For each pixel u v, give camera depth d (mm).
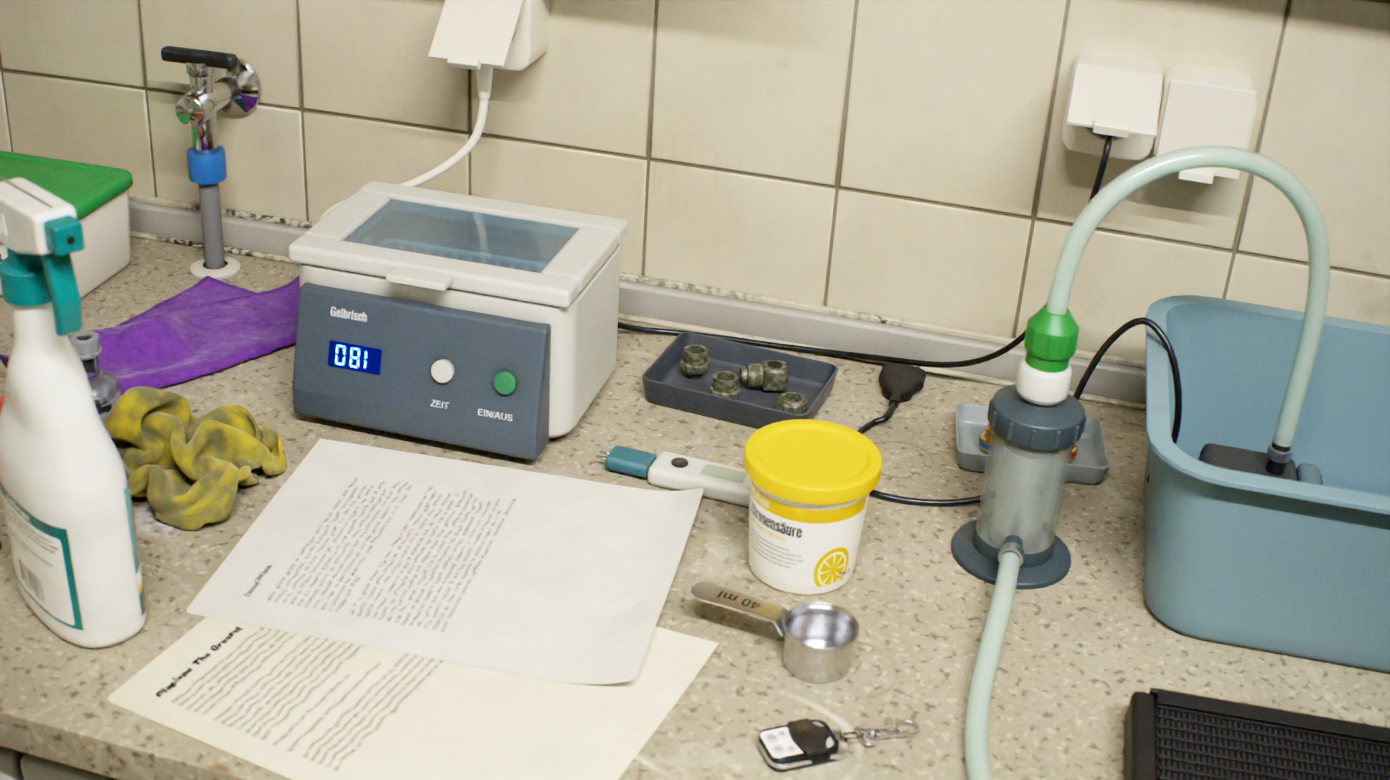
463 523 1049
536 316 1084
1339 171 1133
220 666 904
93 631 899
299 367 1128
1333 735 862
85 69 1375
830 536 977
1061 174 1191
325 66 1312
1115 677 944
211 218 1337
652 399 1200
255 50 1322
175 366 1194
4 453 883
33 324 840
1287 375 1115
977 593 1013
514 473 1106
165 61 1350
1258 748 852
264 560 997
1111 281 1219
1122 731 900
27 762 909
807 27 1191
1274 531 920
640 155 1275
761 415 1169
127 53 1356
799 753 857
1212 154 918
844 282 1279
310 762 839
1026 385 981
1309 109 1119
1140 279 1212
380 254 1105
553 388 1111
